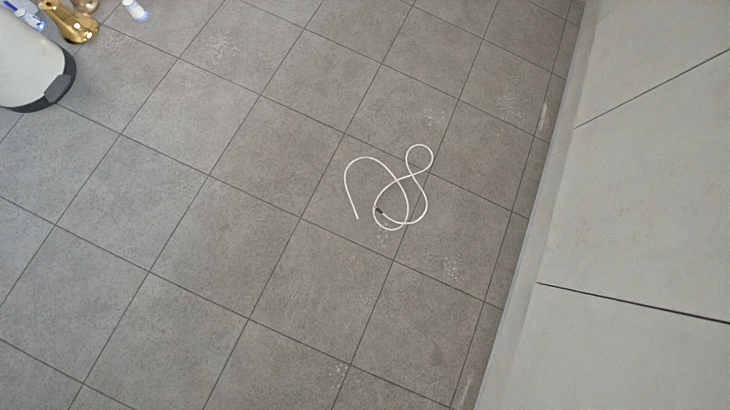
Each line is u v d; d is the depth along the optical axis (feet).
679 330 0.940
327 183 2.284
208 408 1.828
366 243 2.212
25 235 1.919
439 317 2.149
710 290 0.903
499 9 2.960
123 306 1.902
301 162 2.298
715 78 1.180
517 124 2.642
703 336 0.868
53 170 2.045
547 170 2.502
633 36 1.856
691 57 1.344
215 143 2.247
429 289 2.189
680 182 1.158
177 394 1.824
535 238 2.245
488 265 2.291
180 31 2.440
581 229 1.601
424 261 2.235
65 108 2.161
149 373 1.831
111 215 2.027
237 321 1.973
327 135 2.380
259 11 2.586
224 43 2.464
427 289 2.187
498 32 2.880
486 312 2.201
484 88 2.691
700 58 1.292
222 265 2.046
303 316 2.034
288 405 1.891
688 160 1.161
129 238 2.007
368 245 2.210
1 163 2.006
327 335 2.025
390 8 2.778
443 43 2.756
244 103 2.356
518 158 2.558
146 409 1.780
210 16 2.512
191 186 2.147
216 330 1.943
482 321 2.182
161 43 2.392
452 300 2.191
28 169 2.022
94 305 1.880
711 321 0.865
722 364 0.792
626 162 1.488
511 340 1.987
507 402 1.553
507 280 2.282
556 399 1.277
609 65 1.991
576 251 1.566
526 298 2.035
